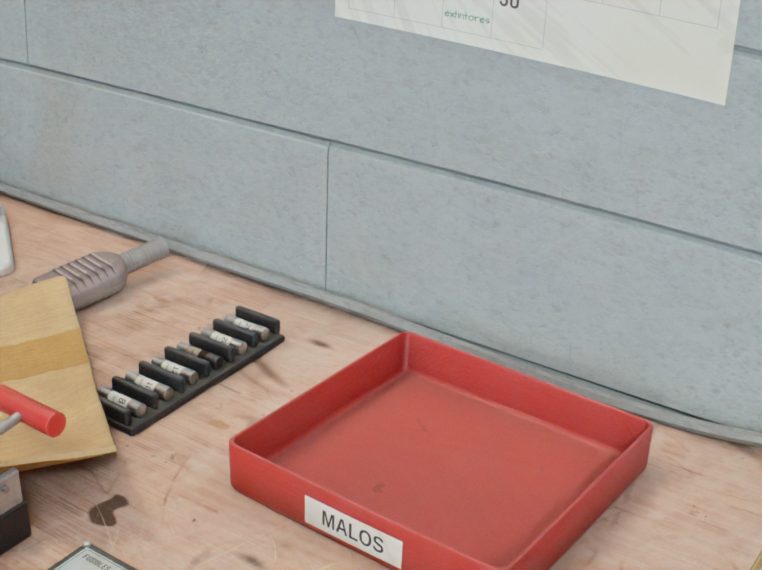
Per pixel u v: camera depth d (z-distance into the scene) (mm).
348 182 928
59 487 732
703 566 684
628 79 766
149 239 1051
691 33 731
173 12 968
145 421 795
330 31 887
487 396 837
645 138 776
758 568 701
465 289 901
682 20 731
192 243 1048
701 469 776
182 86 990
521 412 822
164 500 726
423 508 724
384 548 670
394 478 751
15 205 1136
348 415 816
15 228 1086
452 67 840
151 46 994
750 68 719
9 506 648
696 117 751
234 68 952
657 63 751
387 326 942
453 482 750
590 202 816
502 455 779
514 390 820
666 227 793
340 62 892
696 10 724
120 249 1053
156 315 944
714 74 732
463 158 861
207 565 672
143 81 1014
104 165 1078
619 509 734
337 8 874
